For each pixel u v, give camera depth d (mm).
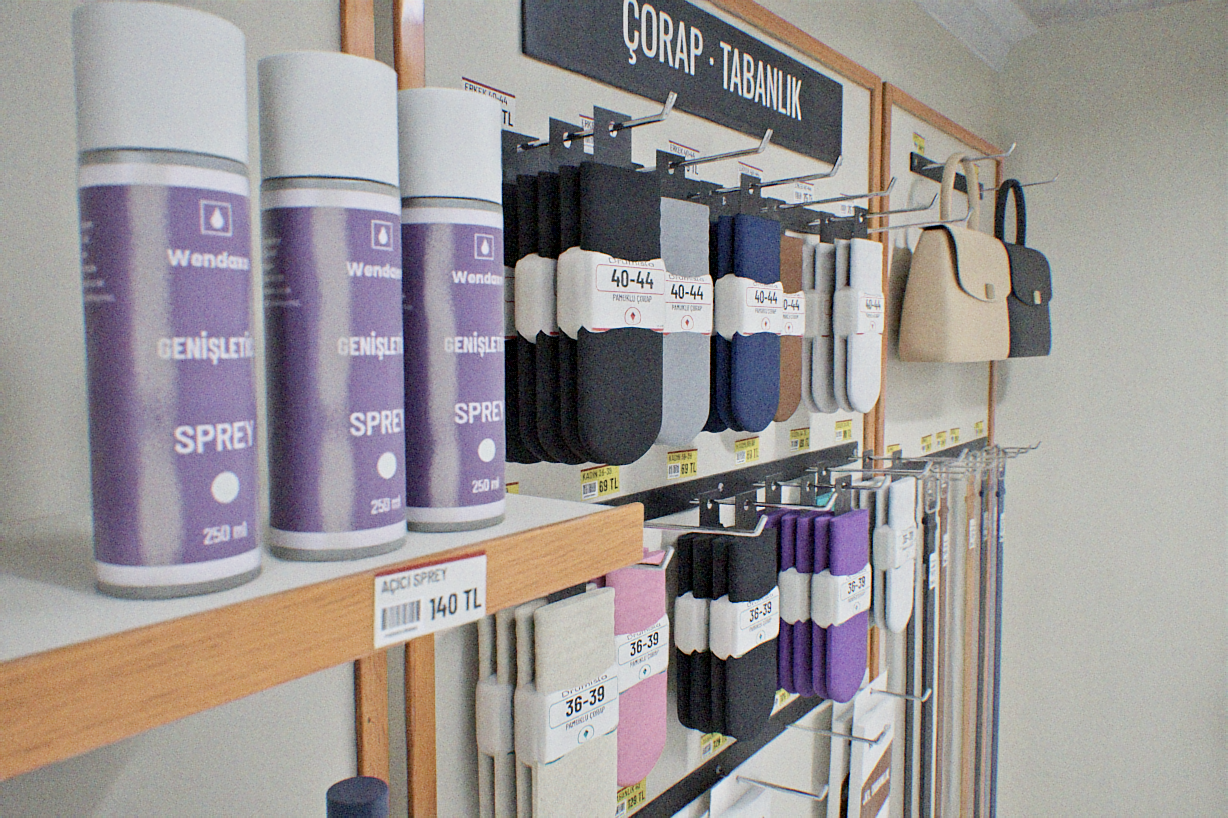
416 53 626
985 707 1895
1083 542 1826
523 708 652
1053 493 1851
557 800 661
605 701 695
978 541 1825
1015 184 1657
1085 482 1817
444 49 657
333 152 356
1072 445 1826
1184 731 1749
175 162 306
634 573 796
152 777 511
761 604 896
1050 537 1859
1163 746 1770
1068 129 1794
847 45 1262
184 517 314
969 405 1733
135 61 301
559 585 422
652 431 660
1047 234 1827
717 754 1018
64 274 463
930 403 1551
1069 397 1823
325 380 361
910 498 1227
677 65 883
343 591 326
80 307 470
